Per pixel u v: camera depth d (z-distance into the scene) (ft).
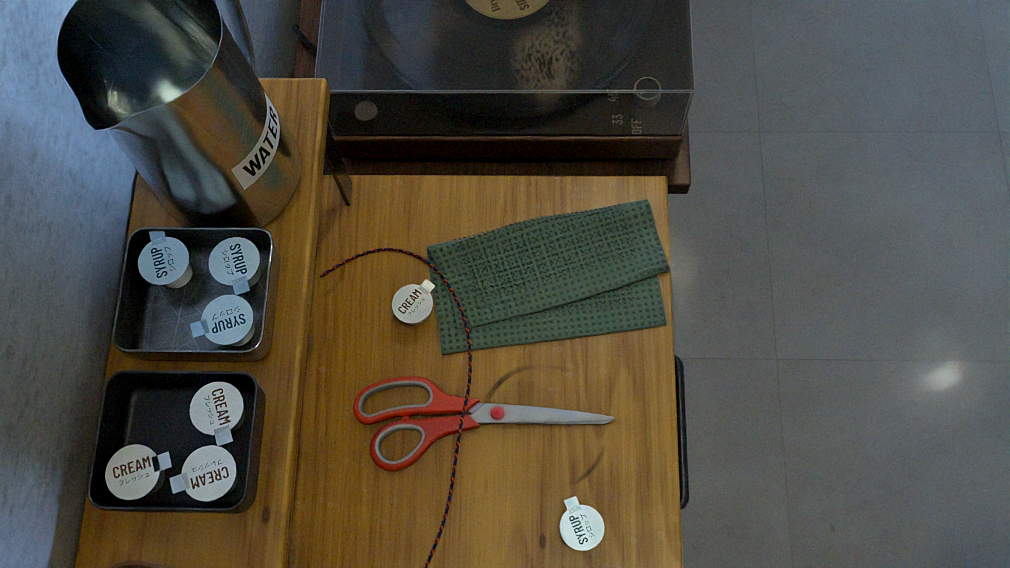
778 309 5.780
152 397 2.119
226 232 2.152
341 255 2.806
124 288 2.113
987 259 5.836
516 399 2.647
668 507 2.537
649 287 2.729
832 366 5.653
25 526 1.838
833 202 5.995
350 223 2.839
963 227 5.909
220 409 2.013
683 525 5.386
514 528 2.533
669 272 2.754
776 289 5.821
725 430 5.552
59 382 1.964
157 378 2.068
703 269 5.881
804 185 6.040
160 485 2.031
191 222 2.183
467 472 2.586
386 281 2.775
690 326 5.765
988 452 5.457
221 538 2.020
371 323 2.734
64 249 1.980
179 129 1.815
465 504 2.558
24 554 1.835
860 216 5.958
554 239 2.764
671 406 2.625
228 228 2.139
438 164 3.257
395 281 2.774
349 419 2.645
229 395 2.022
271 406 2.110
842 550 5.311
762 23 6.439
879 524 5.349
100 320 2.144
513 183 2.862
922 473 5.432
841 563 5.289
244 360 2.119
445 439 2.617
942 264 5.836
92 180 2.101
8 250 1.773
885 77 6.271
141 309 2.179
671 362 2.665
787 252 5.897
